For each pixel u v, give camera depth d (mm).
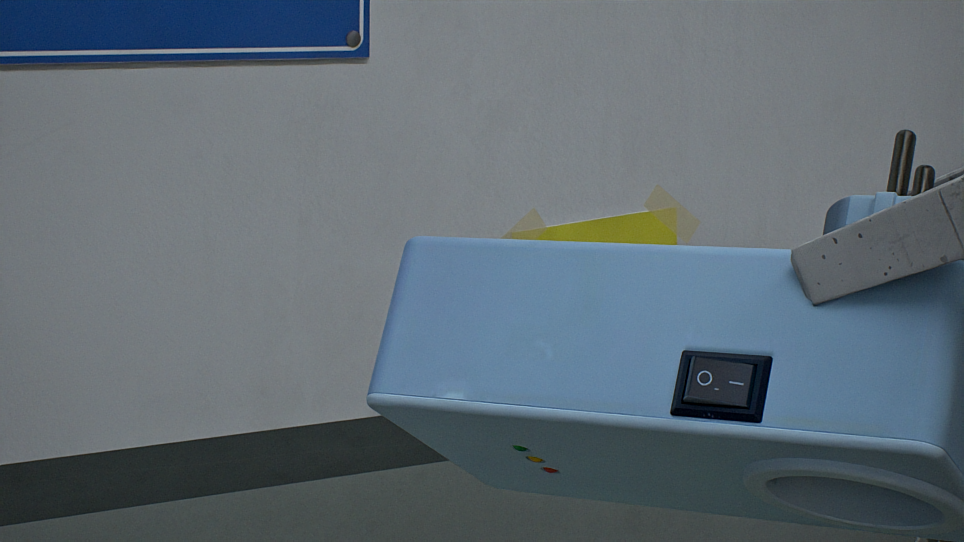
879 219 371
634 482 446
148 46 704
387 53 758
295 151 745
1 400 703
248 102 731
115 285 717
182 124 719
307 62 741
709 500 446
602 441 415
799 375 383
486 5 778
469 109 783
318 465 777
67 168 699
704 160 851
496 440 437
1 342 698
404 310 436
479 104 785
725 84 849
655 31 824
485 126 788
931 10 904
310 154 749
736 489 429
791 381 384
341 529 789
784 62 864
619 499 467
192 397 742
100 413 724
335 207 759
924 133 917
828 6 871
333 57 743
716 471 417
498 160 795
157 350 731
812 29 869
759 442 385
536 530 841
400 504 801
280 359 759
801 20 864
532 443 432
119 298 719
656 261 409
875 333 379
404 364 430
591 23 806
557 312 416
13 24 676
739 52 850
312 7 735
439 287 434
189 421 744
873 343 378
